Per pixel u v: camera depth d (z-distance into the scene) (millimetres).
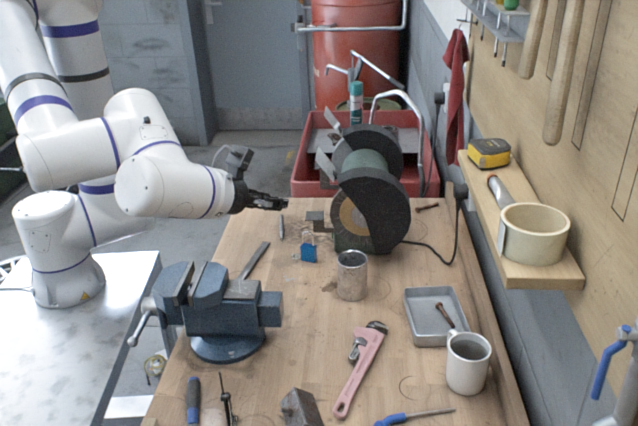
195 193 914
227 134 4796
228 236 1587
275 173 4067
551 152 822
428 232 1570
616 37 612
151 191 843
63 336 1408
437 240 1531
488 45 1241
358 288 1290
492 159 961
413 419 1003
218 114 4802
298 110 4732
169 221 3489
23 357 1345
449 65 1442
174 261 3087
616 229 610
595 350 663
